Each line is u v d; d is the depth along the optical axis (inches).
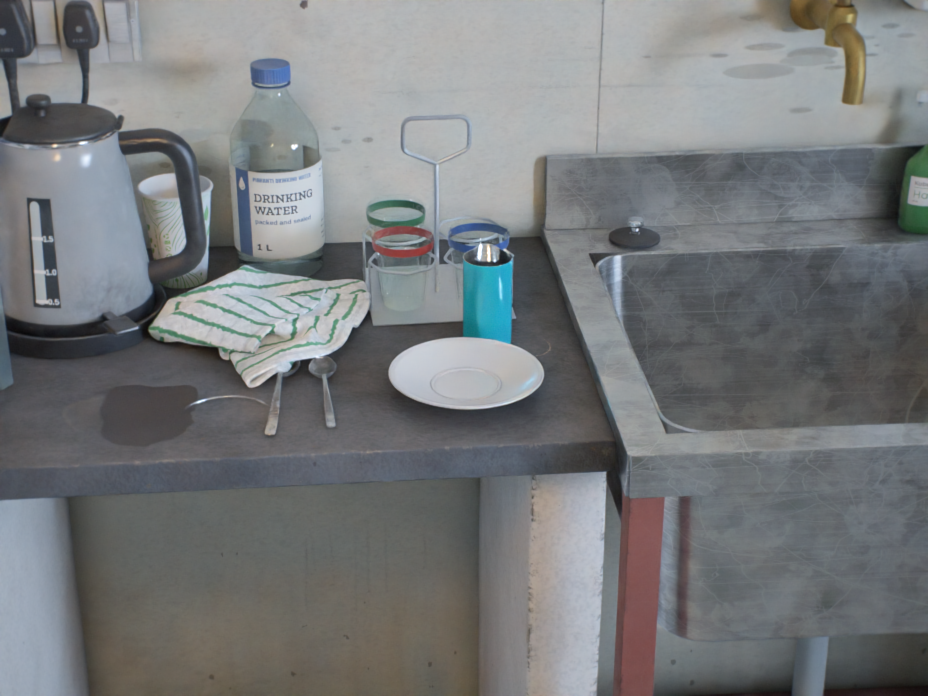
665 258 71.85
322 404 59.41
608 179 73.22
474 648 84.72
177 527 79.78
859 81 64.72
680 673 86.68
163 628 82.31
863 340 74.38
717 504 58.29
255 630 82.91
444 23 69.93
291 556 81.16
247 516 79.89
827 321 73.83
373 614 83.18
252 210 67.85
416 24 69.83
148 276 64.76
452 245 65.35
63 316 62.37
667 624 61.69
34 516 69.32
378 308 66.92
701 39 71.34
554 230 74.04
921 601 61.29
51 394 60.06
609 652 85.65
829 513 58.93
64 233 61.28
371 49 70.13
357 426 57.90
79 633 80.37
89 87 69.74
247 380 60.35
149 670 83.34
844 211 75.04
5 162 60.87
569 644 62.71
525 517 61.56
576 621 62.24
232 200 68.82
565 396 60.01
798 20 70.08
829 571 60.22
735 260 72.21
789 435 56.55
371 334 64.85
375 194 73.07
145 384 60.83
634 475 55.23
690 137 73.30
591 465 57.35
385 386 60.74
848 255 72.63
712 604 60.49
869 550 59.91
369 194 73.04
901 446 55.69
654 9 70.55
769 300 73.14
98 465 55.50
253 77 66.67
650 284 72.28
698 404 74.90
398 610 83.22
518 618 65.19
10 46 65.69
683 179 73.57
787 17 71.29
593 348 62.80
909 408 76.00
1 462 55.56
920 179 72.28
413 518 80.86
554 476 59.33
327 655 84.02
